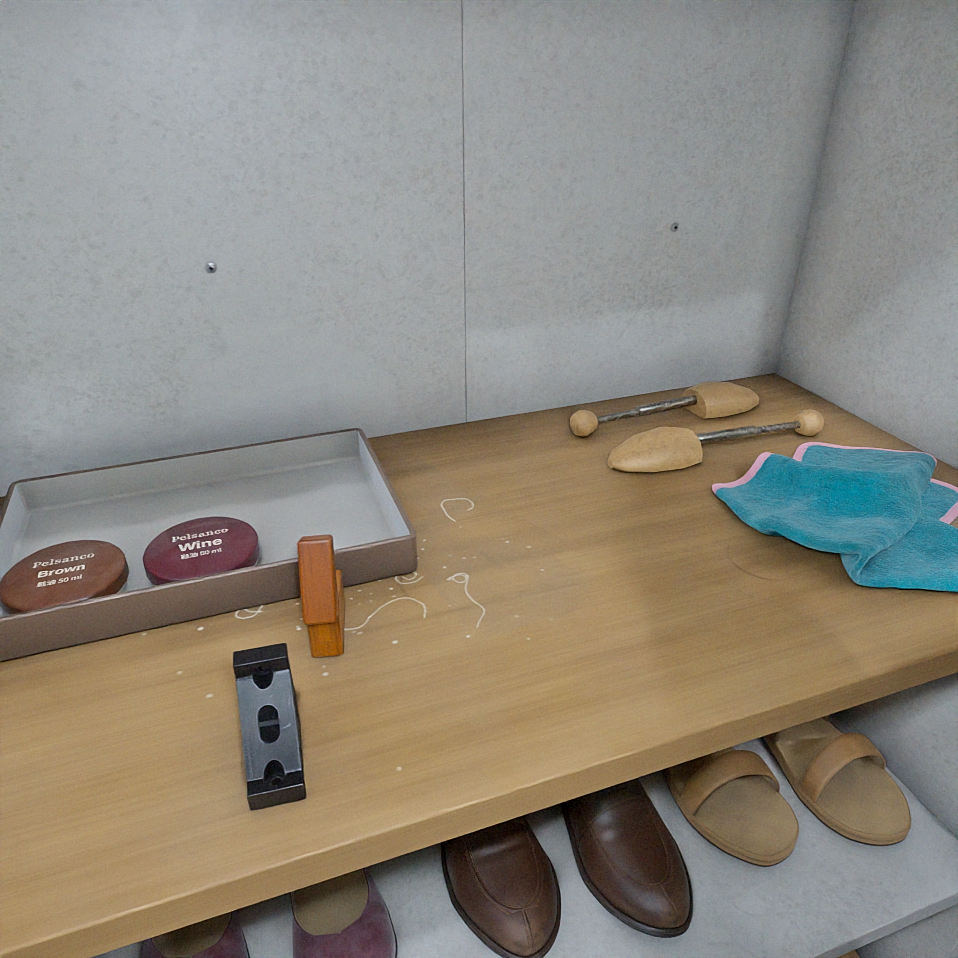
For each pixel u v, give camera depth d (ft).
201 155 1.684
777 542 1.695
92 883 1.009
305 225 1.831
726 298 2.364
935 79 1.858
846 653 1.383
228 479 1.932
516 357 2.209
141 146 1.637
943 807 2.227
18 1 1.453
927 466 1.874
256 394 1.994
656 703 1.280
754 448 2.093
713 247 2.257
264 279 1.859
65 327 1.758
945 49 1.821
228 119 1.668
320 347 1.992
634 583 1.568
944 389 1.983
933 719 2.205
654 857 2.020
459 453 2.079
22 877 1.017
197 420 1.974
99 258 1.713
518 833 2.064
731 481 1.935
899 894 2.048
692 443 1.987
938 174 1.894
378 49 1.702
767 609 1.493
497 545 1.692
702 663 1.363
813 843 2.181
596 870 2.034
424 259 1.973
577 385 2.331
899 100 1.960
